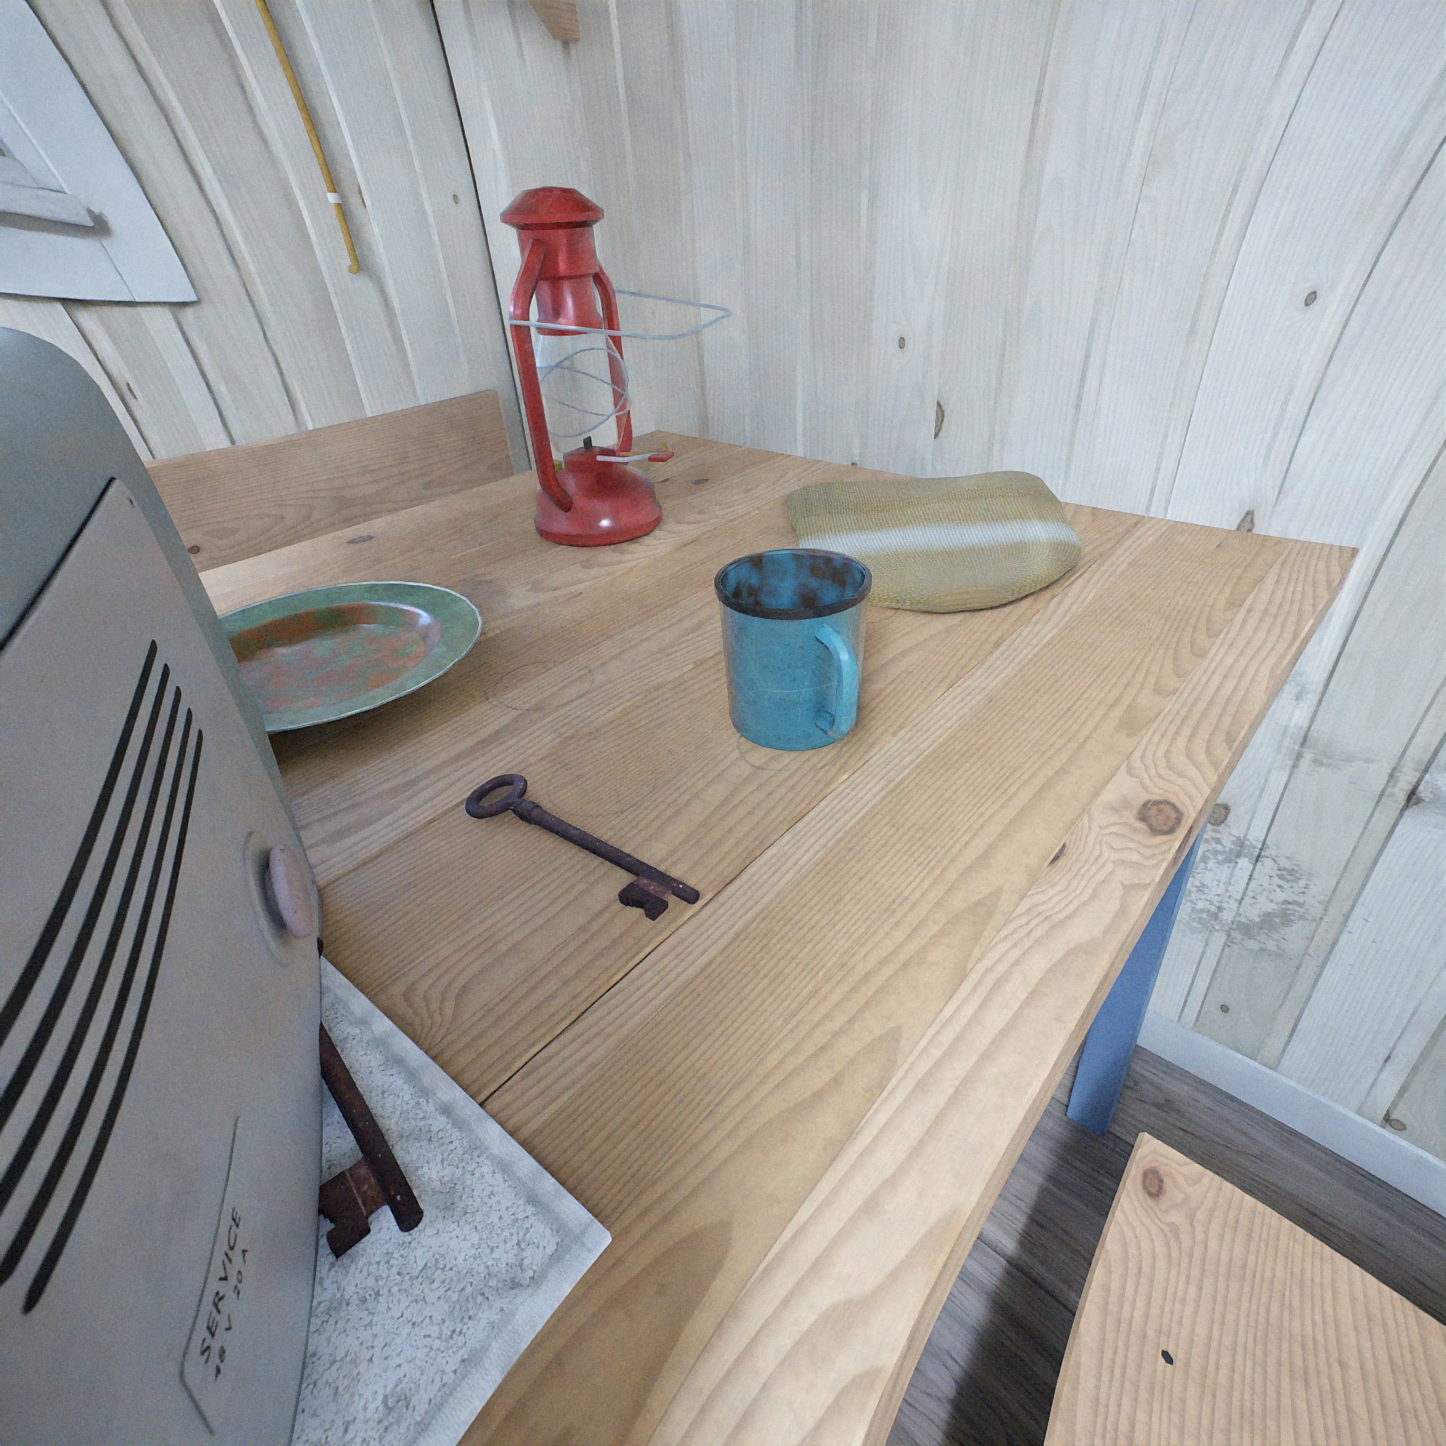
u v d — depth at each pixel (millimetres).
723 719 499
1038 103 751
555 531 745
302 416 1143
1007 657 546
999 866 385
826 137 871
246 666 572
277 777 369
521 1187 269
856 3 808
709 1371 231
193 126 993
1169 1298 511
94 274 956
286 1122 249
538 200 630
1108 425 817
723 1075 302
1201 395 758
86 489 250
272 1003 265
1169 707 488
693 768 459
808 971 339
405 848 414
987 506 699
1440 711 764
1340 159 658
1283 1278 523
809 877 384
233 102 1012
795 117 884
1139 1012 905
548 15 982
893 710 499
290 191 1067
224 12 1001
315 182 1077
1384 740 792
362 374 1179
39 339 294
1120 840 396
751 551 721
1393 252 659
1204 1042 1064
